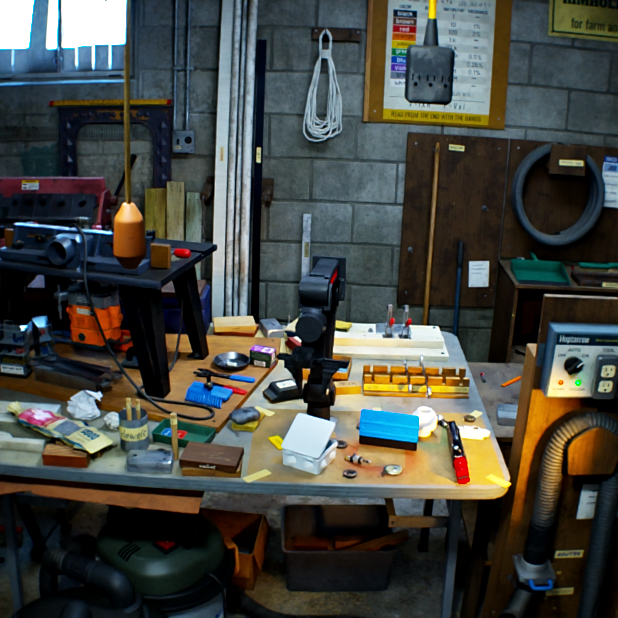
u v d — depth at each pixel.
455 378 2.303
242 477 1.869
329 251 3.874
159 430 2.037
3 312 2.269
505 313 3.706
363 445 2.034
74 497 1.874
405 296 3.926
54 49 3.616
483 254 3.849
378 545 2.783
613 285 3.531
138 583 2.081
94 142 3.697
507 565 2.068
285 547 2.882
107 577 1.809
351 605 2.751
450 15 3.475
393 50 3.535
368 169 3.736
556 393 1.821
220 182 3.668
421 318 3.986
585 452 1.828
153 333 2.142
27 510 2.804
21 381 2.245
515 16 3.477
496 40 3.510
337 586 2.810
